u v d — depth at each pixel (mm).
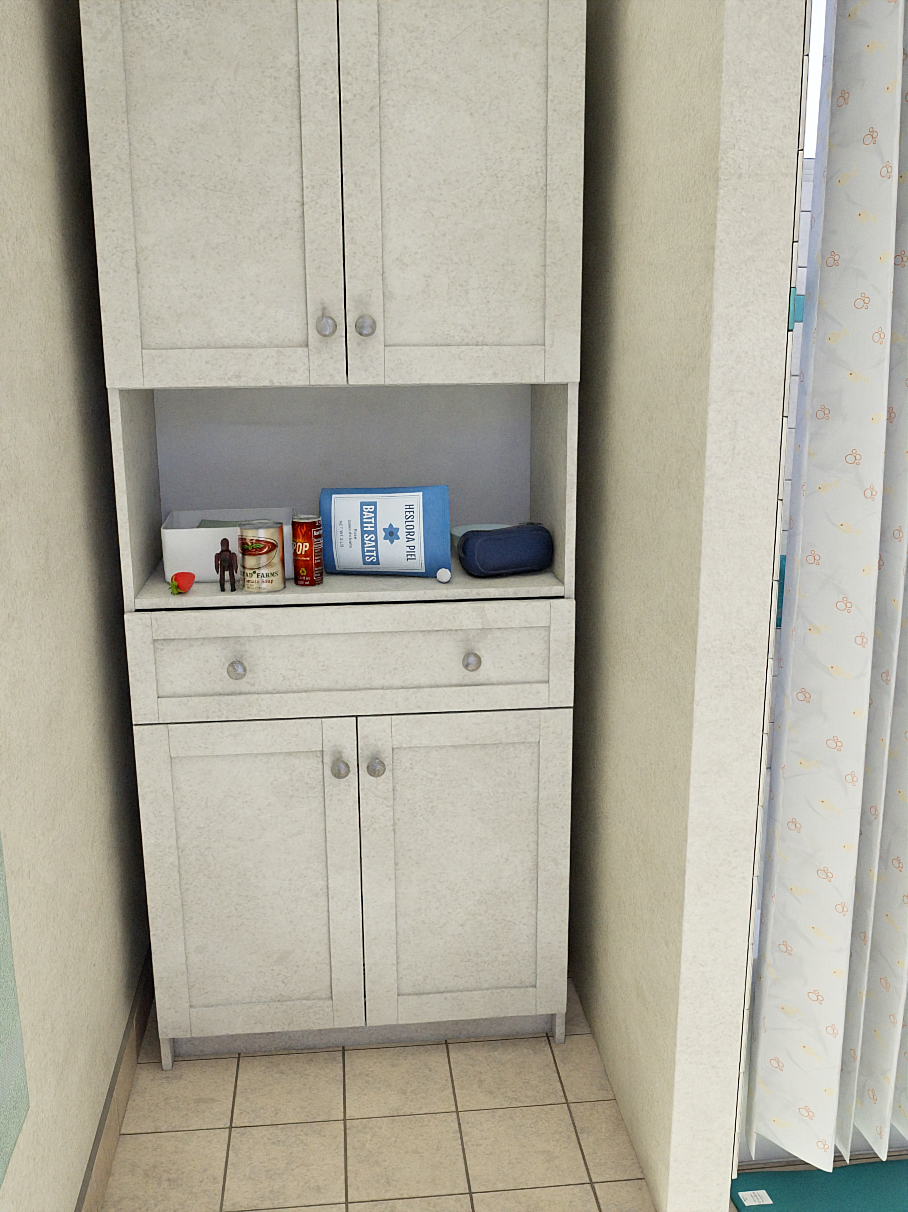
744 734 1584
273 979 2153
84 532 1949
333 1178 1914
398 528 2073
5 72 1531
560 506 2051
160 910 2087
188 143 1785
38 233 1691
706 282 1457
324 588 2029
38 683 1621
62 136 1860
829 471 1556
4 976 1122
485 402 2313
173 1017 2143
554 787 2108
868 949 1667
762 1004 1728
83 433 1963
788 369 1467
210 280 1838
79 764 1857
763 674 1565
